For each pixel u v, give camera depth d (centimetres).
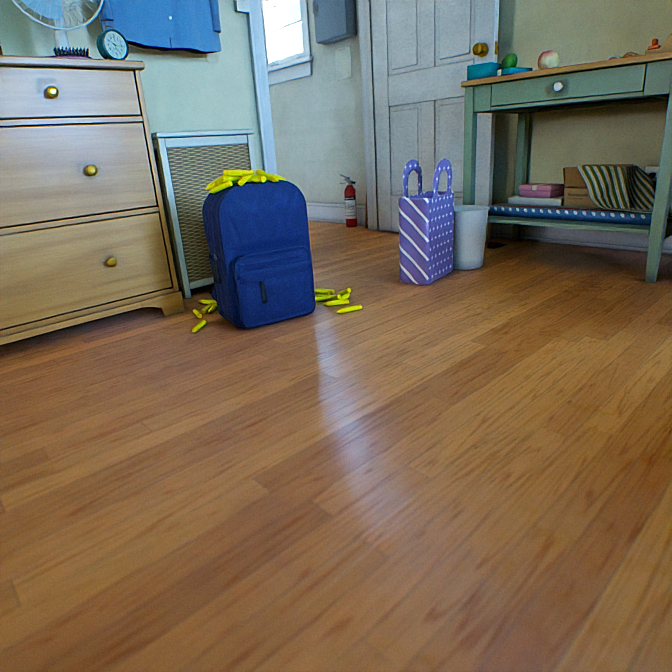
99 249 152.9
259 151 242.0
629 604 55.5
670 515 68.1
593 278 184.1
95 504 78.6
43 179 137.9
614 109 213.9
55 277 146.0
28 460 91.7
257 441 93.5
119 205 154.0
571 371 112.6
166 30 185.6
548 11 221.1
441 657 51.4
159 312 177.7
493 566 62.3
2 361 141.5
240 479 82.8
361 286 193.4
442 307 162.5
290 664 51.7
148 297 167.7
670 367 111.1
